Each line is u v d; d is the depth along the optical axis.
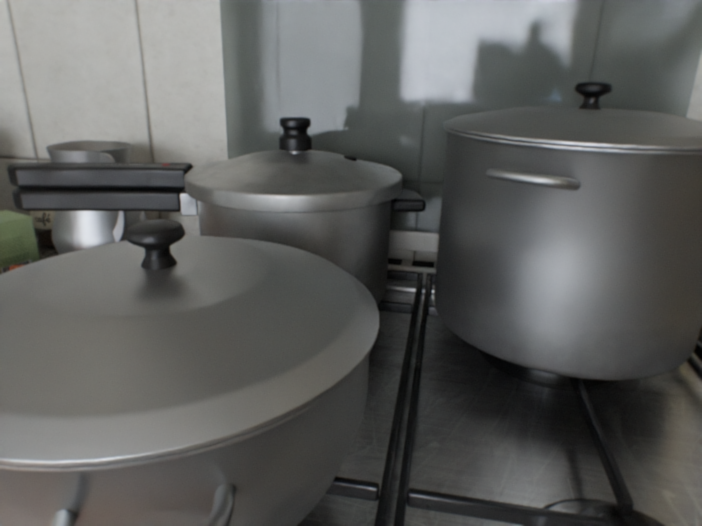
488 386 0.485
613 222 0.375
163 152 0.776
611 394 0.477
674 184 0.364
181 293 0.254
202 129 0.752
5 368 0.209
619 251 0.382
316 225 0.456
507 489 0.364
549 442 0.412
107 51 0.740
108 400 0.196
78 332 0.223
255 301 0.256
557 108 0.473
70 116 0.784
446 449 0.401
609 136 0.362
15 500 0.195
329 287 0.297
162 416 0.194
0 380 0.204
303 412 0.219
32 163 0.511
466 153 0.437
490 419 0.438
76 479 0.190
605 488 0.367
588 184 0.371
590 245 0.384
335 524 0.332
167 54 0.725
